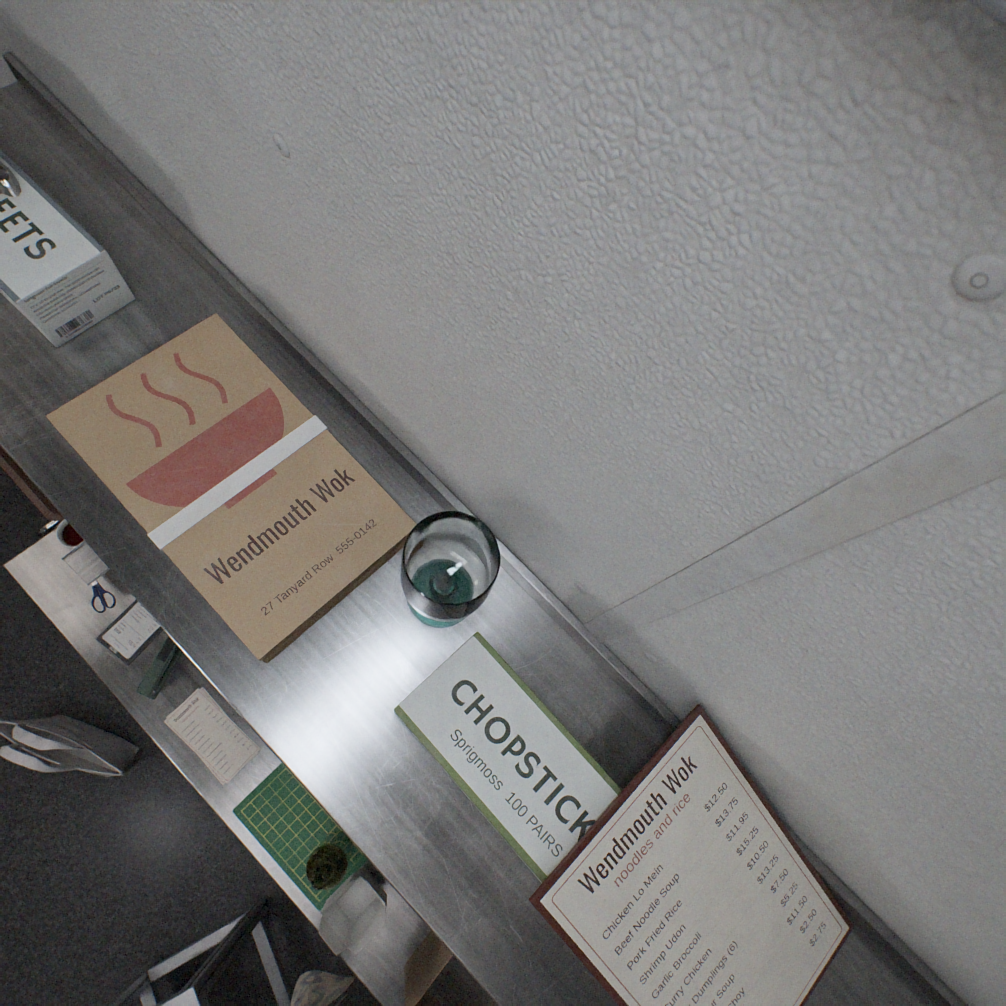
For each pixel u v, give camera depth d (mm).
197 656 571
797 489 277
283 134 395
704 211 219
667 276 250
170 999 1316
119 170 690
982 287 171
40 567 1449
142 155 627
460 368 436
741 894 532
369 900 1278
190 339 635
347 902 1271
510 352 374
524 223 289
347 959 1301
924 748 340
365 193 372
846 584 296
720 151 200
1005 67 141
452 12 239
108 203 709
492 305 354
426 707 508
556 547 530
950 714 305
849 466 248
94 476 608
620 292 275
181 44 413
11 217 601
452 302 384
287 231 493
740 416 273
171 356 626
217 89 419
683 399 292
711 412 284
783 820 578
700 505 339
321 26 300
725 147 198
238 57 372
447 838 556
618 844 486
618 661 603
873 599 290
